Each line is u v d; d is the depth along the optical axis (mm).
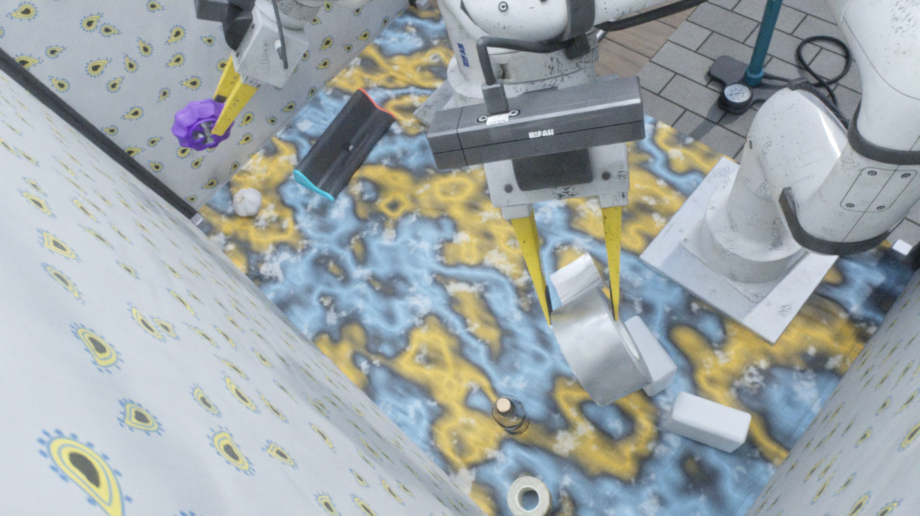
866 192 427
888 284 739
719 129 1709
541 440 760
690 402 660
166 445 192
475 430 784
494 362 817
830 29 1763
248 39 680
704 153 875
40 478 127
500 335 831
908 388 412
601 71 1893
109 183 620
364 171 1009
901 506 282
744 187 643
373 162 1012
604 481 722
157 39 838
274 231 1000
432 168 978
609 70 1888
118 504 142
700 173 863
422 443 793
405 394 827
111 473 151
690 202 833
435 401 813
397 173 991
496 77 399
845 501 368
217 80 944
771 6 1479
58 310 216
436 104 1015
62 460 139
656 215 852
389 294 899
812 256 762
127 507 144
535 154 350
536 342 815
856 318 731
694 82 1795
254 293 837
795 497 501
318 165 985
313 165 979
